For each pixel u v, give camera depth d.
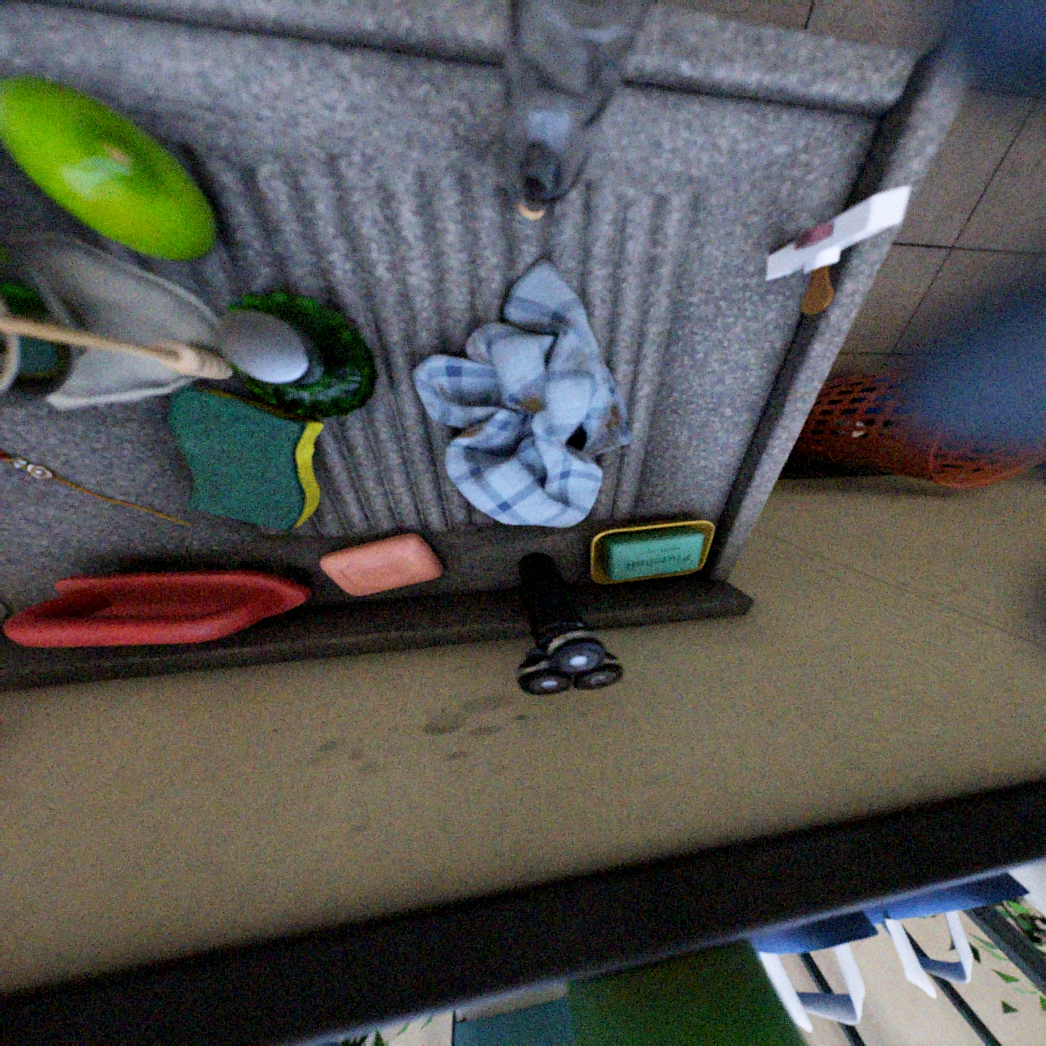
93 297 0.157
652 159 0.157
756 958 0.129
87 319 0.162
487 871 0.135
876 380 0.818
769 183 0.169
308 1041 0.094
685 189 0.165
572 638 0.165
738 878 0.126
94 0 0.111
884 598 0.334
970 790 0.163
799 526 0.556
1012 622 0.293
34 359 0.126
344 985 0.103
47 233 0.144
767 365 0.225
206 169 0.140
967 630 0.283
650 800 0.160
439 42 0.125
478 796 0.162
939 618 0.300
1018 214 0.742
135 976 0.106
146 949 0.116
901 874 0.127
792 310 0.206
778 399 0.230
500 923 0.116
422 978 0.104
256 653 0.242
